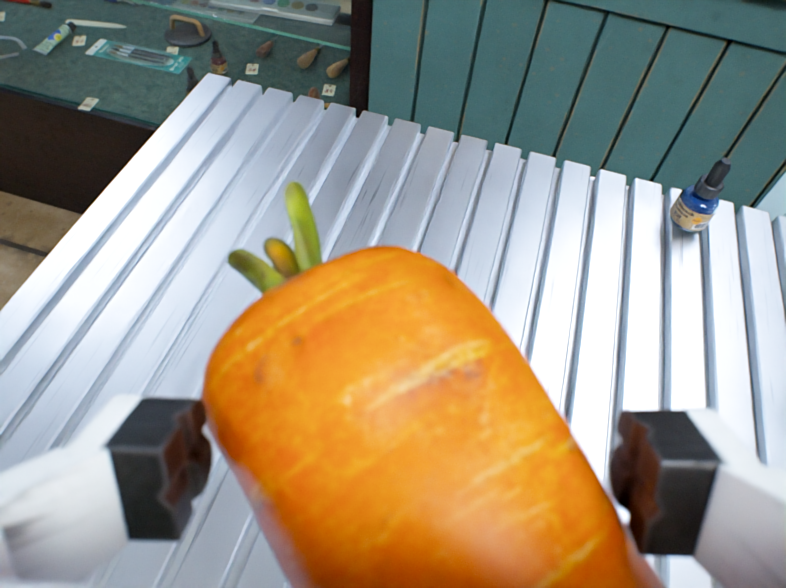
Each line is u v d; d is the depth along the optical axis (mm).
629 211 581
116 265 482
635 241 544
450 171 583
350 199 566
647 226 558
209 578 348
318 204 542
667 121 828
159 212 521
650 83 792
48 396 409
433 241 525
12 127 1289
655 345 475
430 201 572
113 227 515
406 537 81
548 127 892
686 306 502
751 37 701
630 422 93
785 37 690
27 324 443
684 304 504
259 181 554
